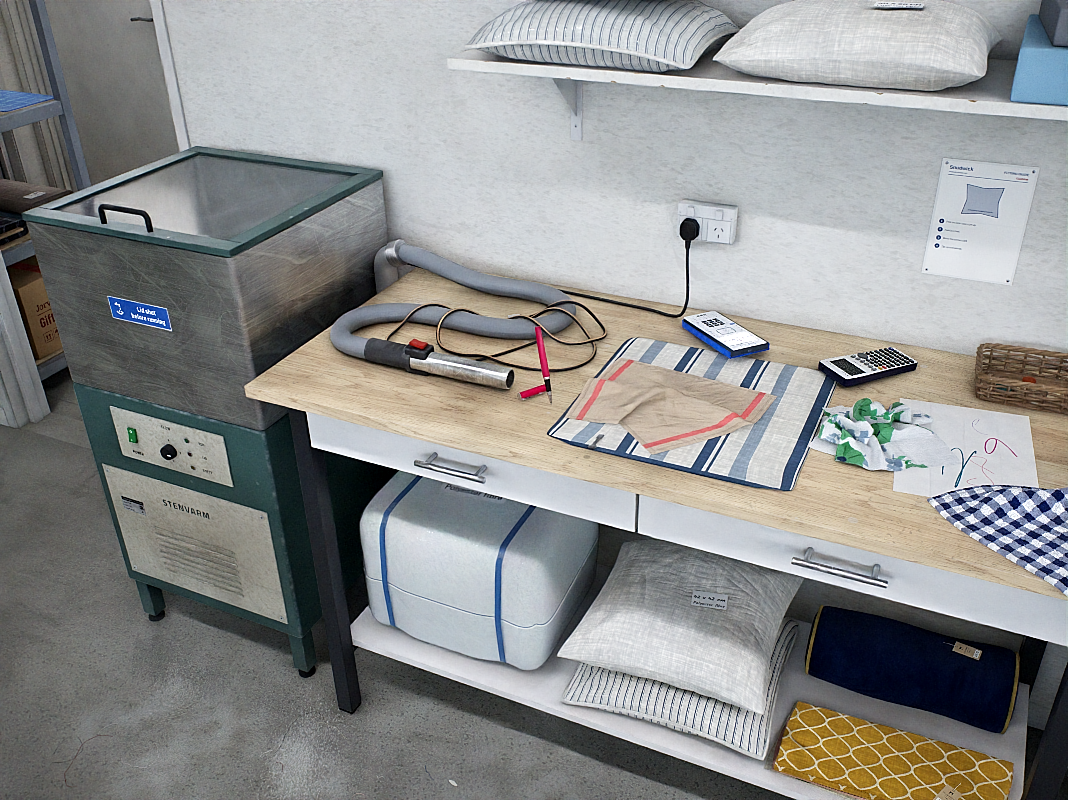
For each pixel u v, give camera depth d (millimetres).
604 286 2180
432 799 2104
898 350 1889
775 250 1973
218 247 1849
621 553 2216
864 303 1946
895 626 2039
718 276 2052
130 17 4785
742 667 1895
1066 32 1356
